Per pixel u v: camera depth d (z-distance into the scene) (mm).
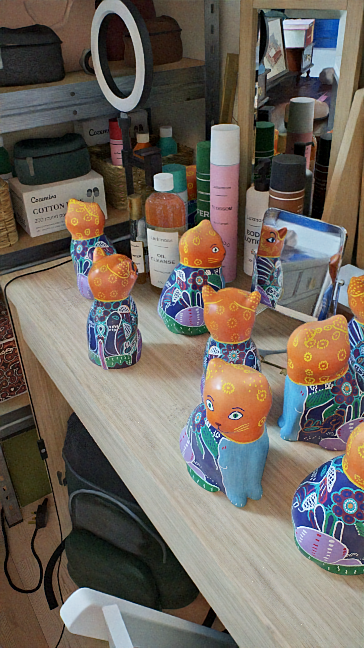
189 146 1414
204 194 988
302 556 545
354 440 466
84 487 1157
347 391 614
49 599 1292
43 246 1151
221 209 930
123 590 1161
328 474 510
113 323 768
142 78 871
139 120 1425
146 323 907
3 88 1014
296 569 533
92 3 1122
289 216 781
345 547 505
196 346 848
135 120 1419
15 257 1128
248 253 1006
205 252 816
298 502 529
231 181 904
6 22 1057
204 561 609
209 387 543
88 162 1194
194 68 1152
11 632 1236
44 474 1510
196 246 812
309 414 631
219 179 902
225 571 534
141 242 956
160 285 964
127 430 700
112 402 746
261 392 526
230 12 1124
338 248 741
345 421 629
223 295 671
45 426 1259
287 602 506
